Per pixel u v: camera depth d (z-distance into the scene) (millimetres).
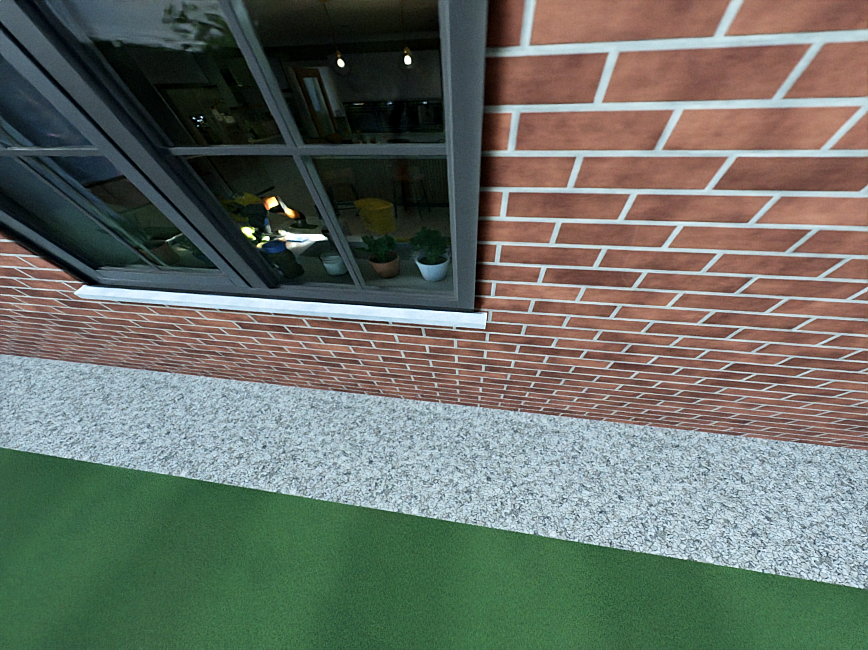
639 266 655
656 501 1294
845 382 945
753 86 379
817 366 891
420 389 1560
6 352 2078
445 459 1462
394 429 1595
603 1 335
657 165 474
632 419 1514
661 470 1394
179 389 1846
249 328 1202
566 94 412
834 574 1093
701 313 759
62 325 1465
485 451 1487
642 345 921
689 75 378
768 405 1163
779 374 958
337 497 1341
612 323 846
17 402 1802
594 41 363
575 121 438
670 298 727
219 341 1366
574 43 367
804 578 1086
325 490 1365
